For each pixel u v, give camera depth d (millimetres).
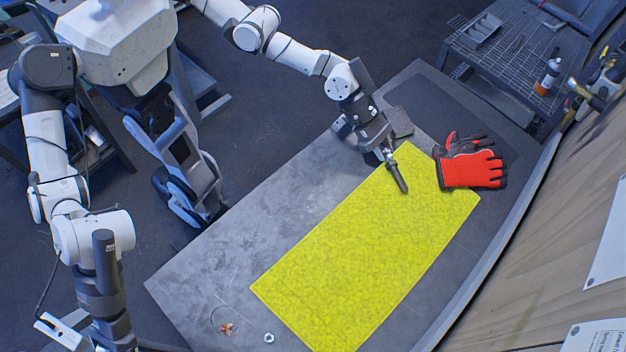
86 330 474
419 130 1061
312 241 865
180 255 837
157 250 1750
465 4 3132
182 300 777
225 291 795
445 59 1390
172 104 1012
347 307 780
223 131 2172
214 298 785
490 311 565
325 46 2628
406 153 1009
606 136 550
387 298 791
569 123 929
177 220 1666
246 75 2442
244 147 2110
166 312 758
